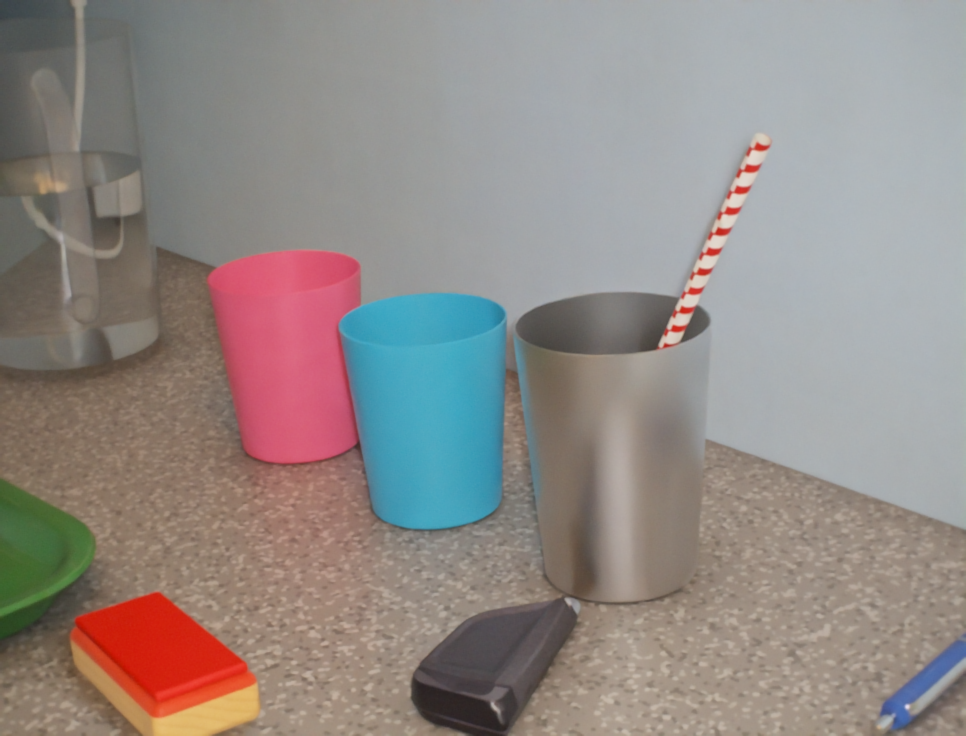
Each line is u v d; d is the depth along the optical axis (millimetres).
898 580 651
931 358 683
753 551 681
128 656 471
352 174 955
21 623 648
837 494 725
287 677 612
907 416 700
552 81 809
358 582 677
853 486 733
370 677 608
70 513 754
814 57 687
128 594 679
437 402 691
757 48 708
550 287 851
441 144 886
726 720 569
